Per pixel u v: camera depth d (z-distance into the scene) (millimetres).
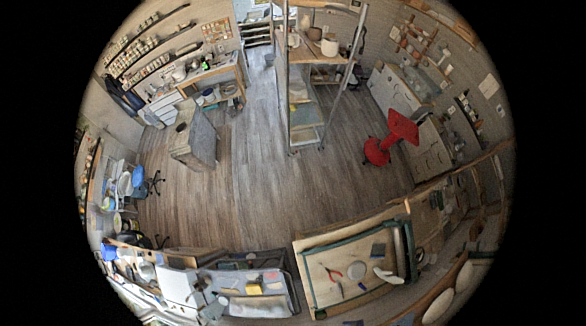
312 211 1709
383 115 2357
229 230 1575
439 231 754
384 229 800
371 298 624
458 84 841
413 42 1248
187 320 432
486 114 540
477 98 613
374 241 771
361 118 2287
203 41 1379
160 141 2057
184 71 1428
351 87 2612
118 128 1323
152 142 2049
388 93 1967
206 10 926
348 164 1954
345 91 2545
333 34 1724
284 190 1802
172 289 537
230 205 1700
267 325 557
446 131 1270
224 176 1845
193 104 1303
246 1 2090
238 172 1874
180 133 1167
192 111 1287
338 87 2582
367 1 1072
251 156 1967
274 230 1609
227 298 638
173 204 1634
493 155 483
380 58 2209
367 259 725
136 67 1032
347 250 757
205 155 1489
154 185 1603
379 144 1795
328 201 1758
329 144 2065
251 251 1381
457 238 670
